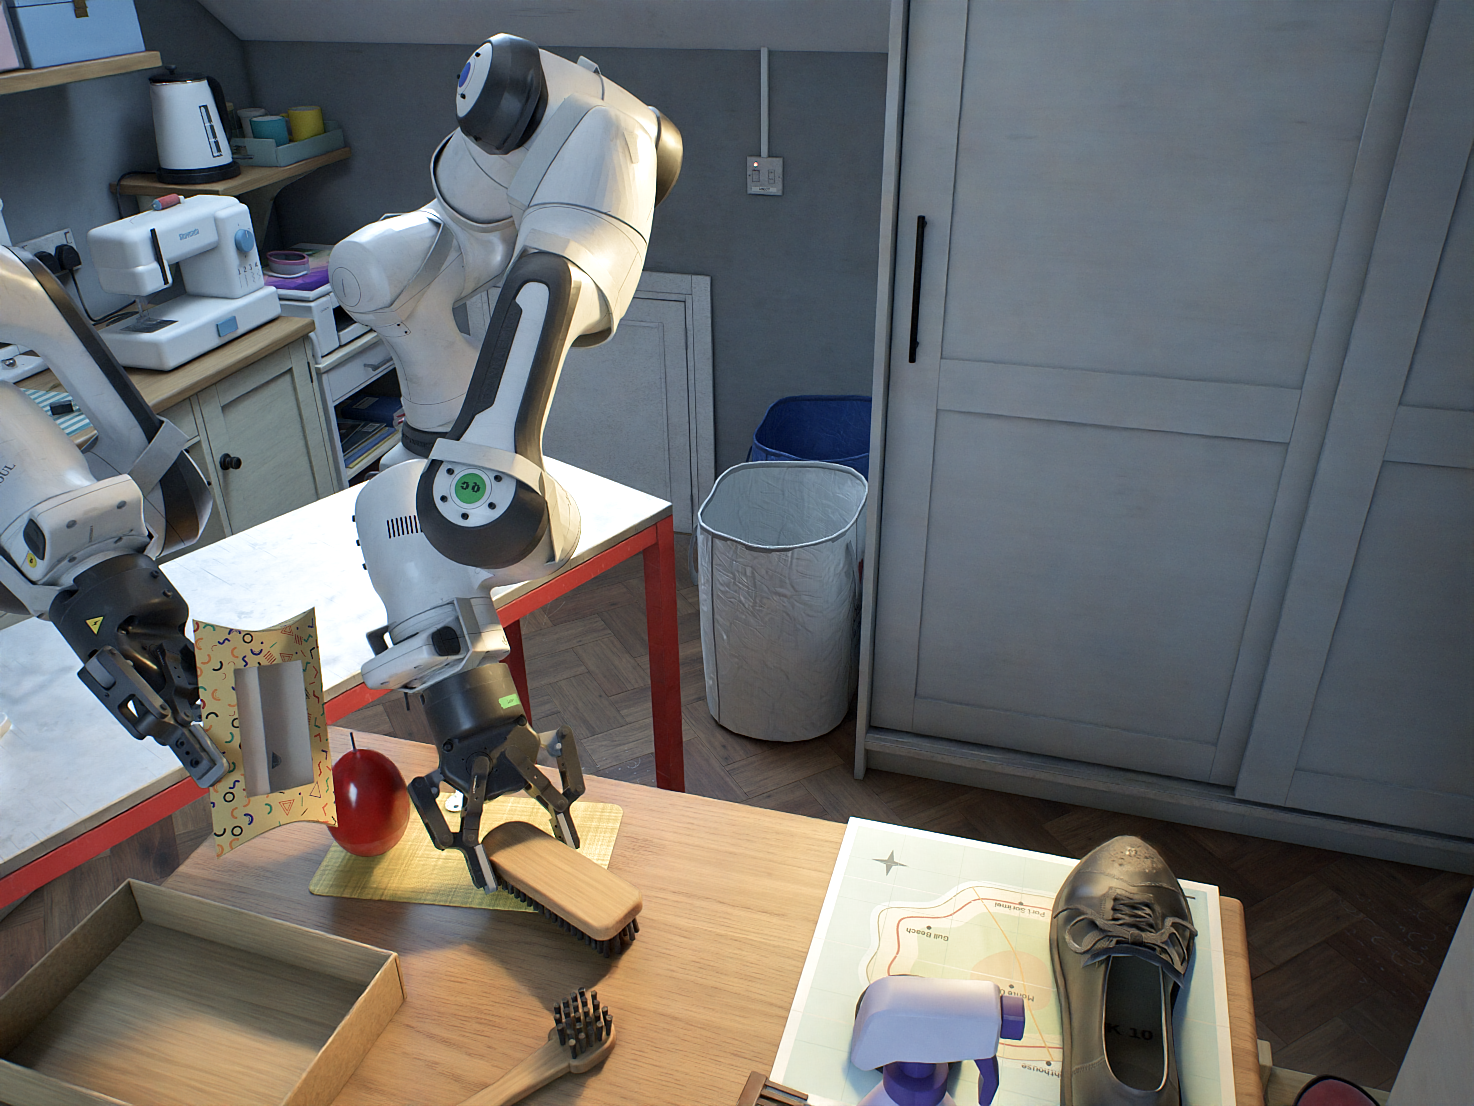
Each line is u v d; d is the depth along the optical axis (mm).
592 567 1453
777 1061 801
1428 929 2029
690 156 2816
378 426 3141
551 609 2983
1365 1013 1879
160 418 919
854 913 916
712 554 2330
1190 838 2231
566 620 2937
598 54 2763
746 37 2612
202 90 2598
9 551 777
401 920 919
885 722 2362
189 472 929
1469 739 1993
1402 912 2063
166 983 863
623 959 882
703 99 2743
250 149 2794
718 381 3080
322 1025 829
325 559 1418
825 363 2969
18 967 1997
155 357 2327
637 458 3248
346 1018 783
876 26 2489
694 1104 775
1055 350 1914
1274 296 1779
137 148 2731
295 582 1371
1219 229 1756
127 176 2713
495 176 1184
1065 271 1849
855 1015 808
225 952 888
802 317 2928
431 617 928
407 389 1386
